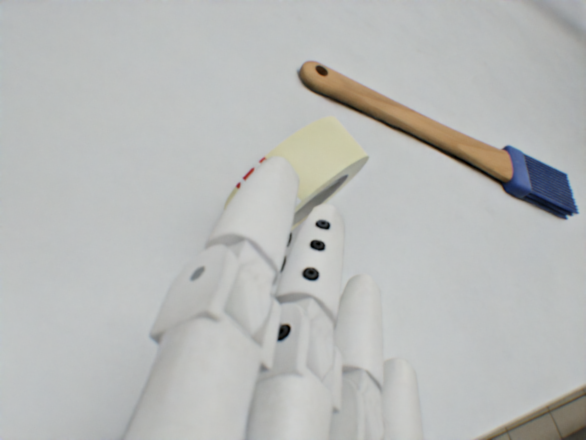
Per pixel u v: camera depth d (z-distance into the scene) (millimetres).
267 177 83
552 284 251
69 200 148
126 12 201
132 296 143
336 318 85
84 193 152
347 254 192
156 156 172
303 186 133
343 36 275
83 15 189
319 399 68
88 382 126
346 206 206
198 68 205
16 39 168
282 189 84
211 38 219
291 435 60
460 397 183
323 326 82
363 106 239
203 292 58
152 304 144
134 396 129
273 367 70
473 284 220
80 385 124
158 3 213
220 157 186
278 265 73
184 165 176
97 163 159
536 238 266
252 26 238
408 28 320
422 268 209
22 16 174
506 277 235
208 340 53
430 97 288
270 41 239
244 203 76
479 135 293
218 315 55
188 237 162
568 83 416
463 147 259
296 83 232
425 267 210
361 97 237
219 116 196
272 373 69
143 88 185
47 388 121
